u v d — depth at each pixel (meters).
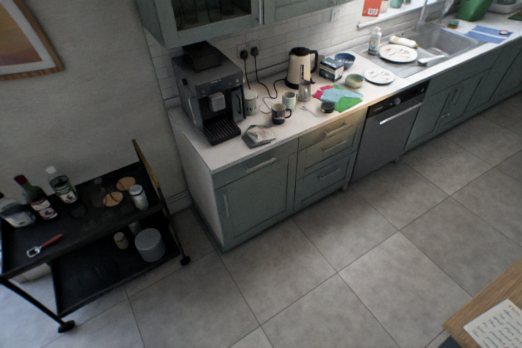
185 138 1.826
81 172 1.910
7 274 1.502
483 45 2.558
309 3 1.706
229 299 2.065
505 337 1.089
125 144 1.960
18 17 1.370
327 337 1.913
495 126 3.314
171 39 1.415
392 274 2.189
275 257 2.270
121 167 2.040
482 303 1.155
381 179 2.795
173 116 1.907
